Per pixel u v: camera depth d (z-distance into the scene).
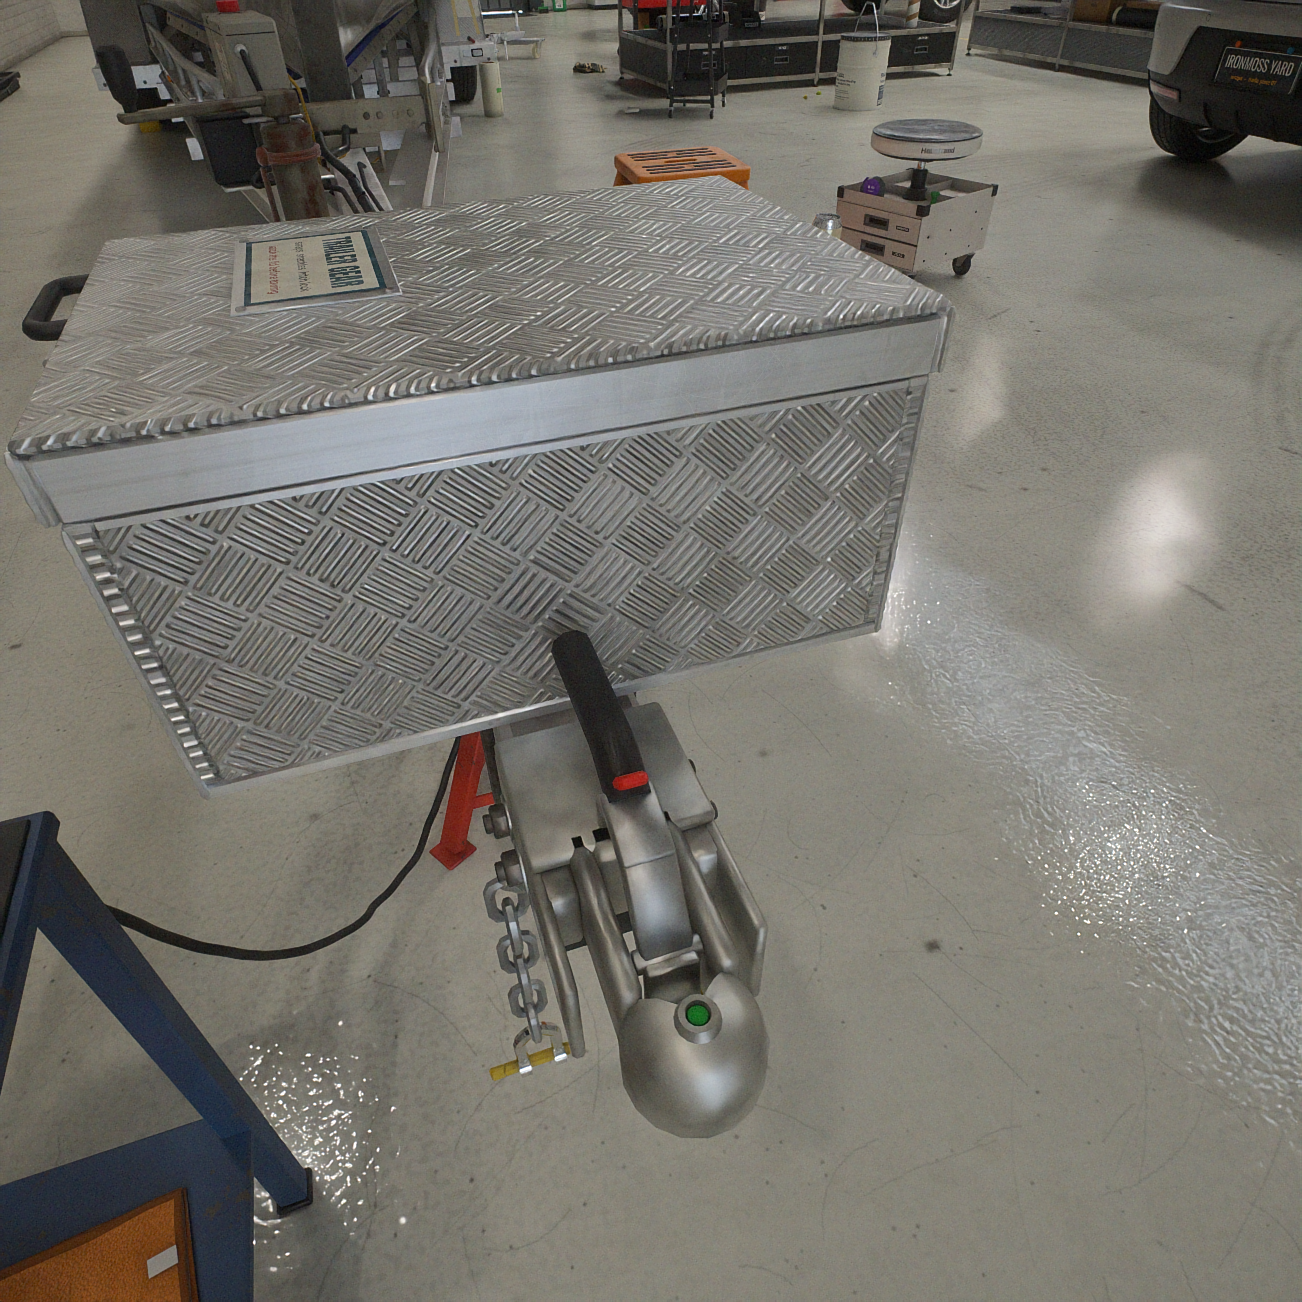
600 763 0.459
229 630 0.465
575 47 8.831
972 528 1.868
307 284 0.519
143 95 5.581
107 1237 0.714
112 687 1.538
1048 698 1.464
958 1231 0.879
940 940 1.126
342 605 0.478
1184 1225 0.879
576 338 0.449
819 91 6.239
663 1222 0.891
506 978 1.100
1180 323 2.741
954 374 2.482
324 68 2.245
